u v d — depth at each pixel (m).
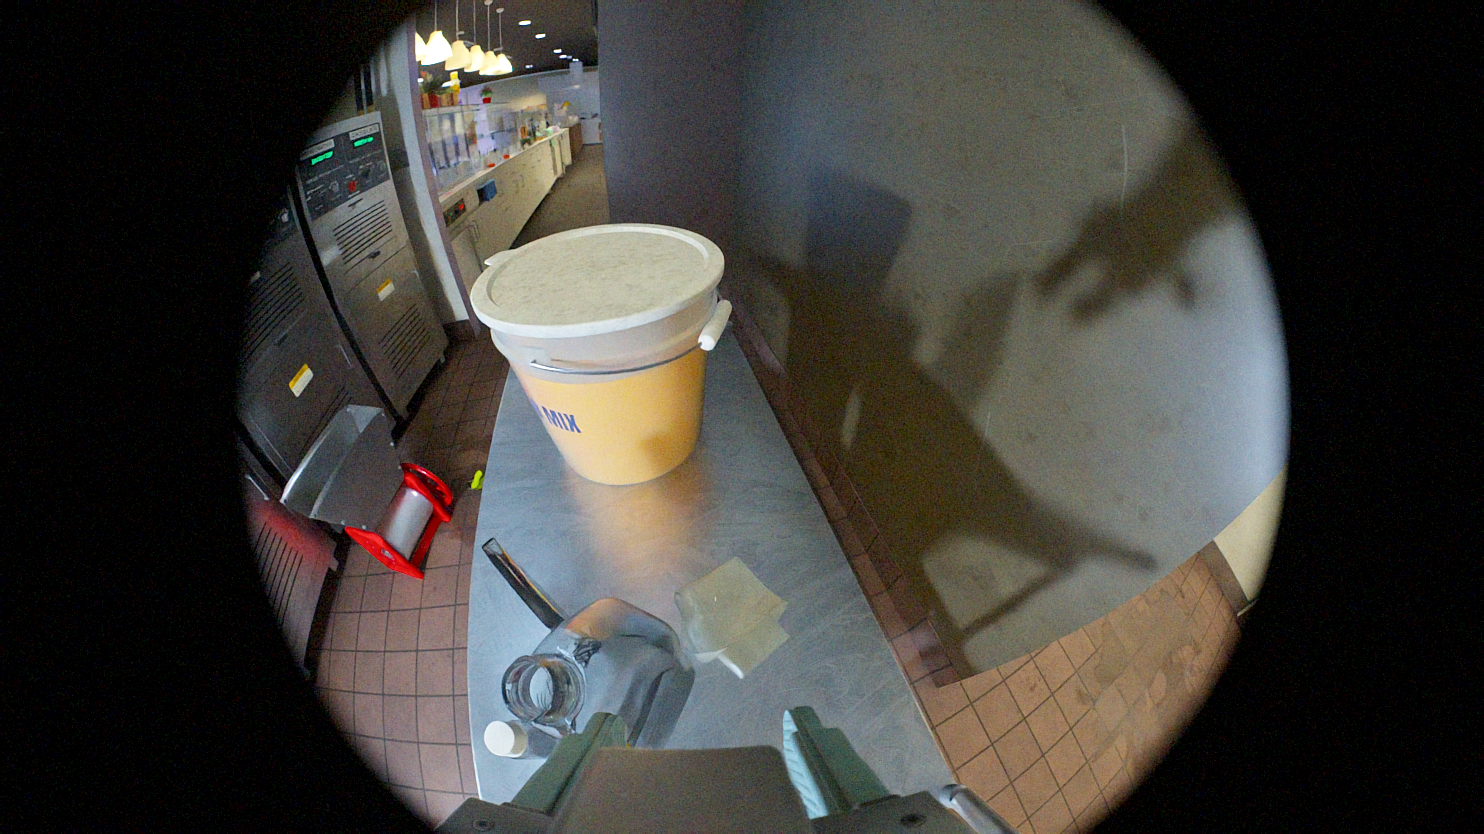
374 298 1.171
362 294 1.089
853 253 1.088
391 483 0.932
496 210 2.658
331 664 0.666
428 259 1.650
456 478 1.352
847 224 1.083
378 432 0.876
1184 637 0.957
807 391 1.605
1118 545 0.462
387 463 0.916
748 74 1.519
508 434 0.512
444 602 0.986
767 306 1.891
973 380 0.750
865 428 1.210
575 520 0.428
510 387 0.587
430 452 1.424
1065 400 0.548
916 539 1.028
